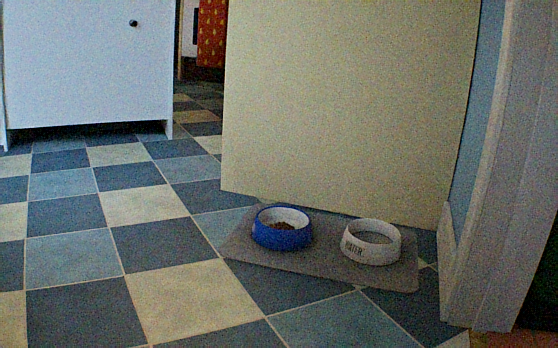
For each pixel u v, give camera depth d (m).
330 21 0.961
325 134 1.055
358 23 0.943
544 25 0.512
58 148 1.419
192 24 2.577
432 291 0.810
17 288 0.704
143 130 1.672
